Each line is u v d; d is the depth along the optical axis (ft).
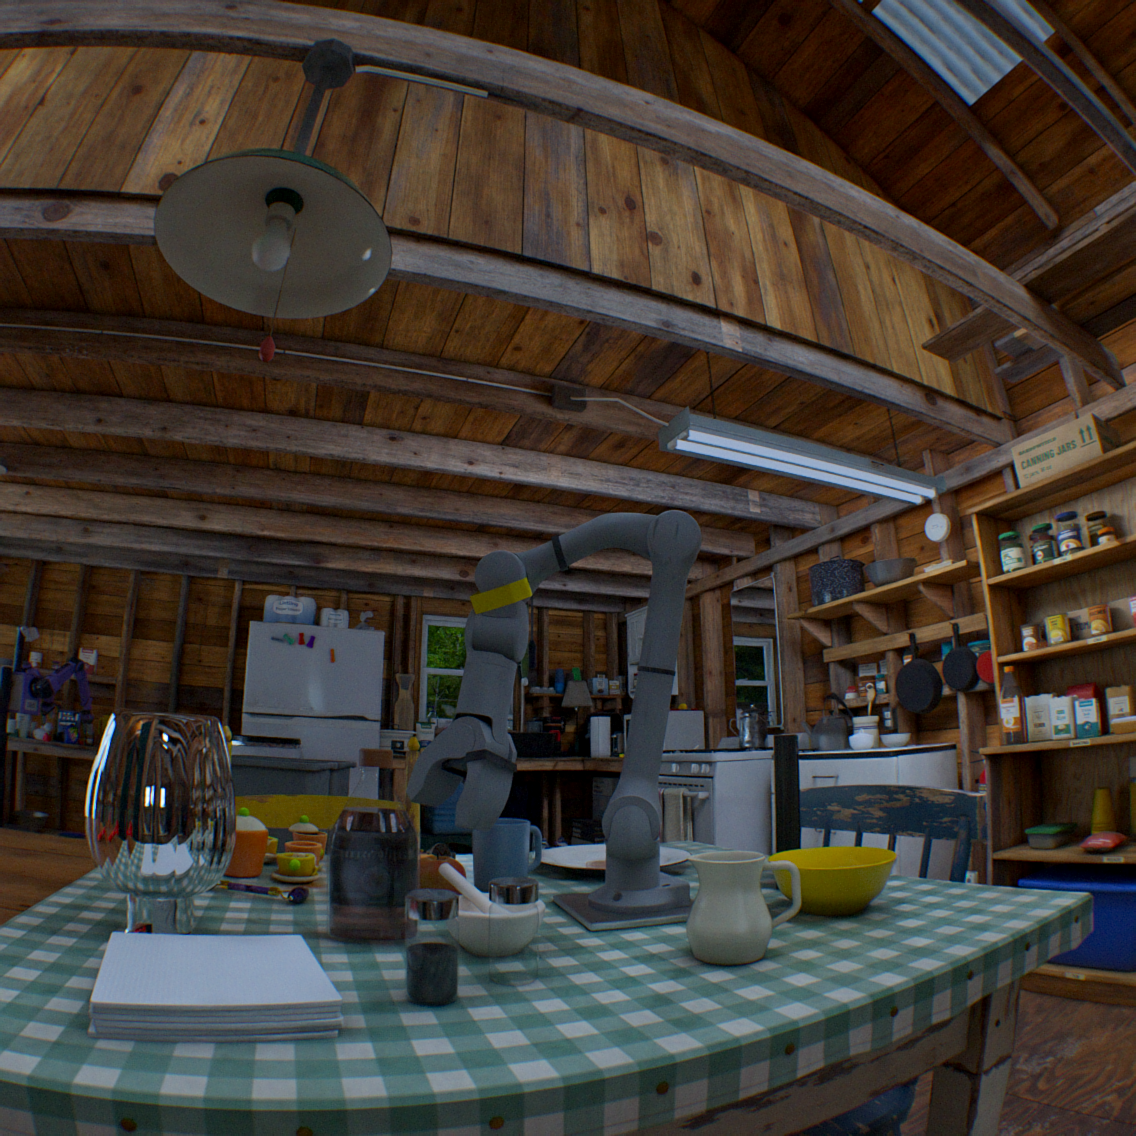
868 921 1.971
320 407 8.499
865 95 7.508
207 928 1.853
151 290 5.885
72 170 4.302
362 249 3.066
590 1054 1.158
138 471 9.579
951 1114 1.587
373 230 2.920
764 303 6.585
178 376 7.530
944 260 4.852
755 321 6.452
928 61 6.633
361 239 3.011
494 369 7.620
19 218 4.119
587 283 5.868
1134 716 5.286
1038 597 7.313
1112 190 6.084
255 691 12.603
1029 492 6.756
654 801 2.435
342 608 16.248
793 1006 1.331
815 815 3.513
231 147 4.876
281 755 11.000
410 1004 1.415
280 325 6.686
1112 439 6.085
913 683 9.034
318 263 3.188
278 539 14.055
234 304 3.189
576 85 3.731
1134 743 5.752
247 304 3.225
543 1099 1.023
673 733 13.987
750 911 1.718
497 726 2.581
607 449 9.802
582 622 18.984
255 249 2.698
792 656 12.314
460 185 5.587
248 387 7.907
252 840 2.711
